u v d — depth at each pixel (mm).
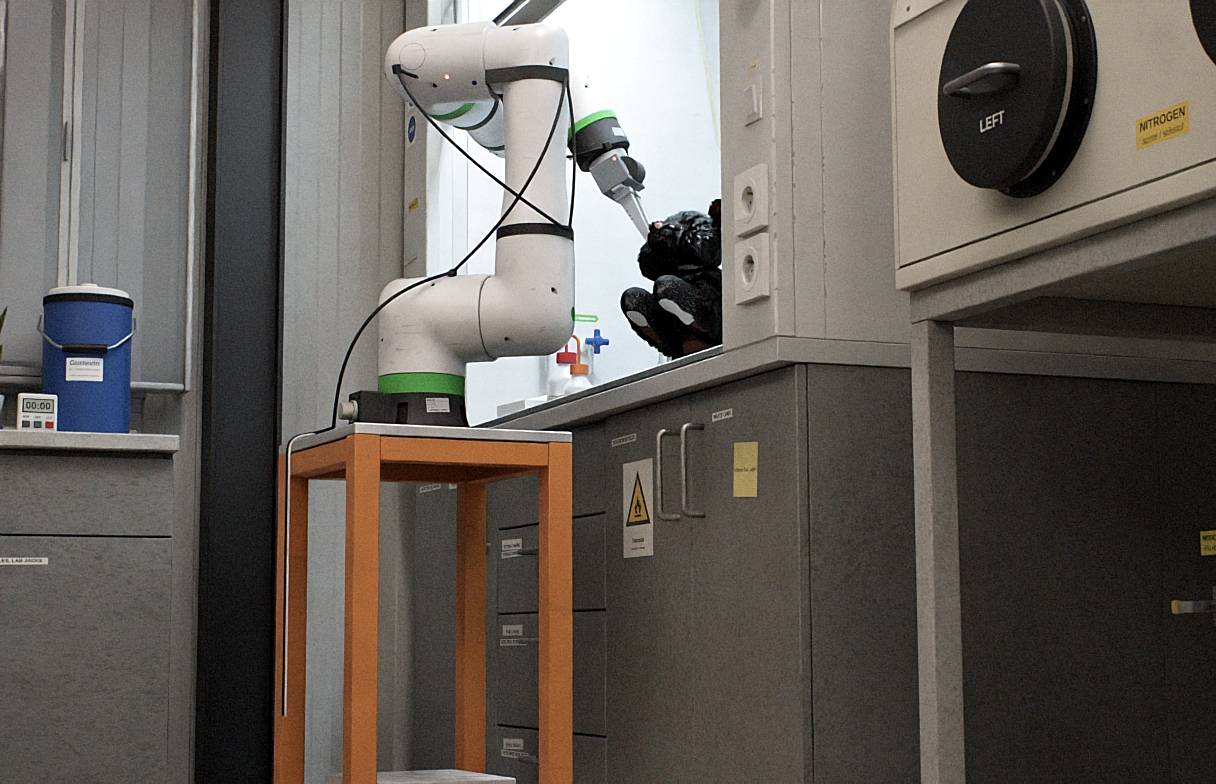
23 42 4112
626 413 3221
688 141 4529
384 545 4376
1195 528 2890
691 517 2920
